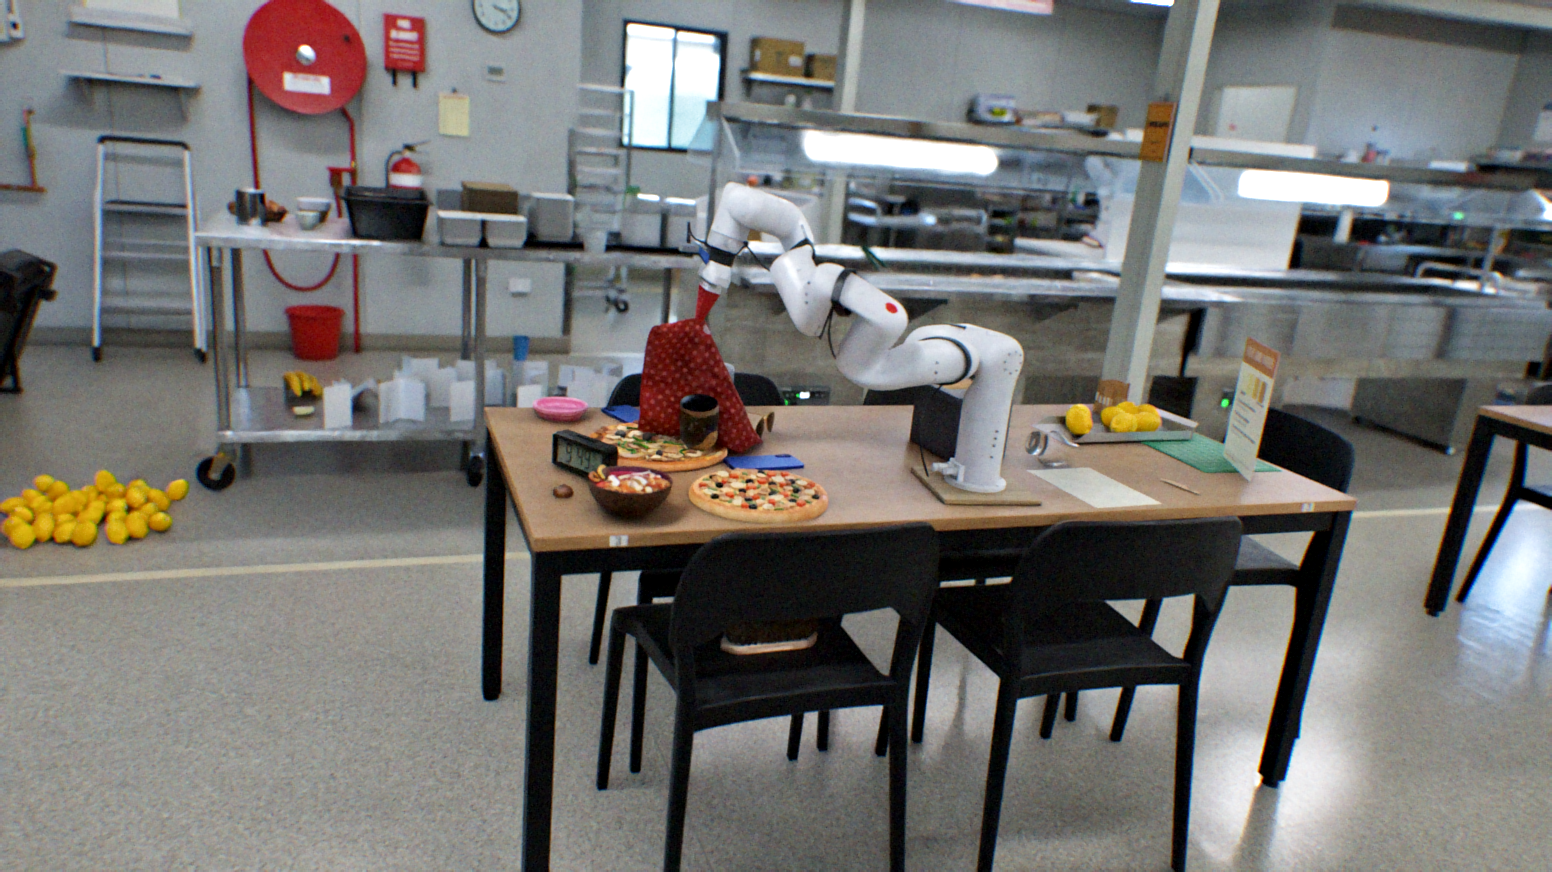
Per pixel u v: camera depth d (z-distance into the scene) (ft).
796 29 30.654
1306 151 21.125
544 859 6.419
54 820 6.932
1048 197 32.845
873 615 10.884
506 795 7.551
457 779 7.678
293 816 7.150
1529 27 26.705
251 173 18.333
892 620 10.812
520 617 10.150
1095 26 33.759
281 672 8.851
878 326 6.343
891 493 7.052
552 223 13.366
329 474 13.387
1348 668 10.731
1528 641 11.799
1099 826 7.834
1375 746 9.316
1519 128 30.837
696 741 8.407
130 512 11.577
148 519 11.287
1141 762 8.711
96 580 10.124
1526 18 26.244
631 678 9.246
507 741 8.182
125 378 16.632
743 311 14.062
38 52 16.903
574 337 22.577
